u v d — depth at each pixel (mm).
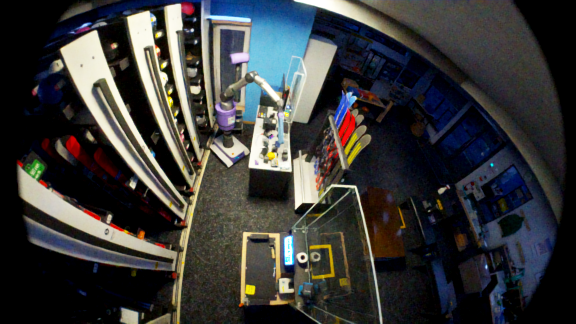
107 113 619
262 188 2355
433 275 1853
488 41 228
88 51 358
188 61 1855
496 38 178
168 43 1076
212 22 1790
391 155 4149
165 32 1014
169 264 1449
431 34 731
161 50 1194
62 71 371
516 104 442
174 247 1786
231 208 2353
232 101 2069
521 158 2090
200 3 1387
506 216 2335
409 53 4708
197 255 1828
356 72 5194
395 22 1050
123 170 1146
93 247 500
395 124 5395
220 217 2228
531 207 1663
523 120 514
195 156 2613
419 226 2405
